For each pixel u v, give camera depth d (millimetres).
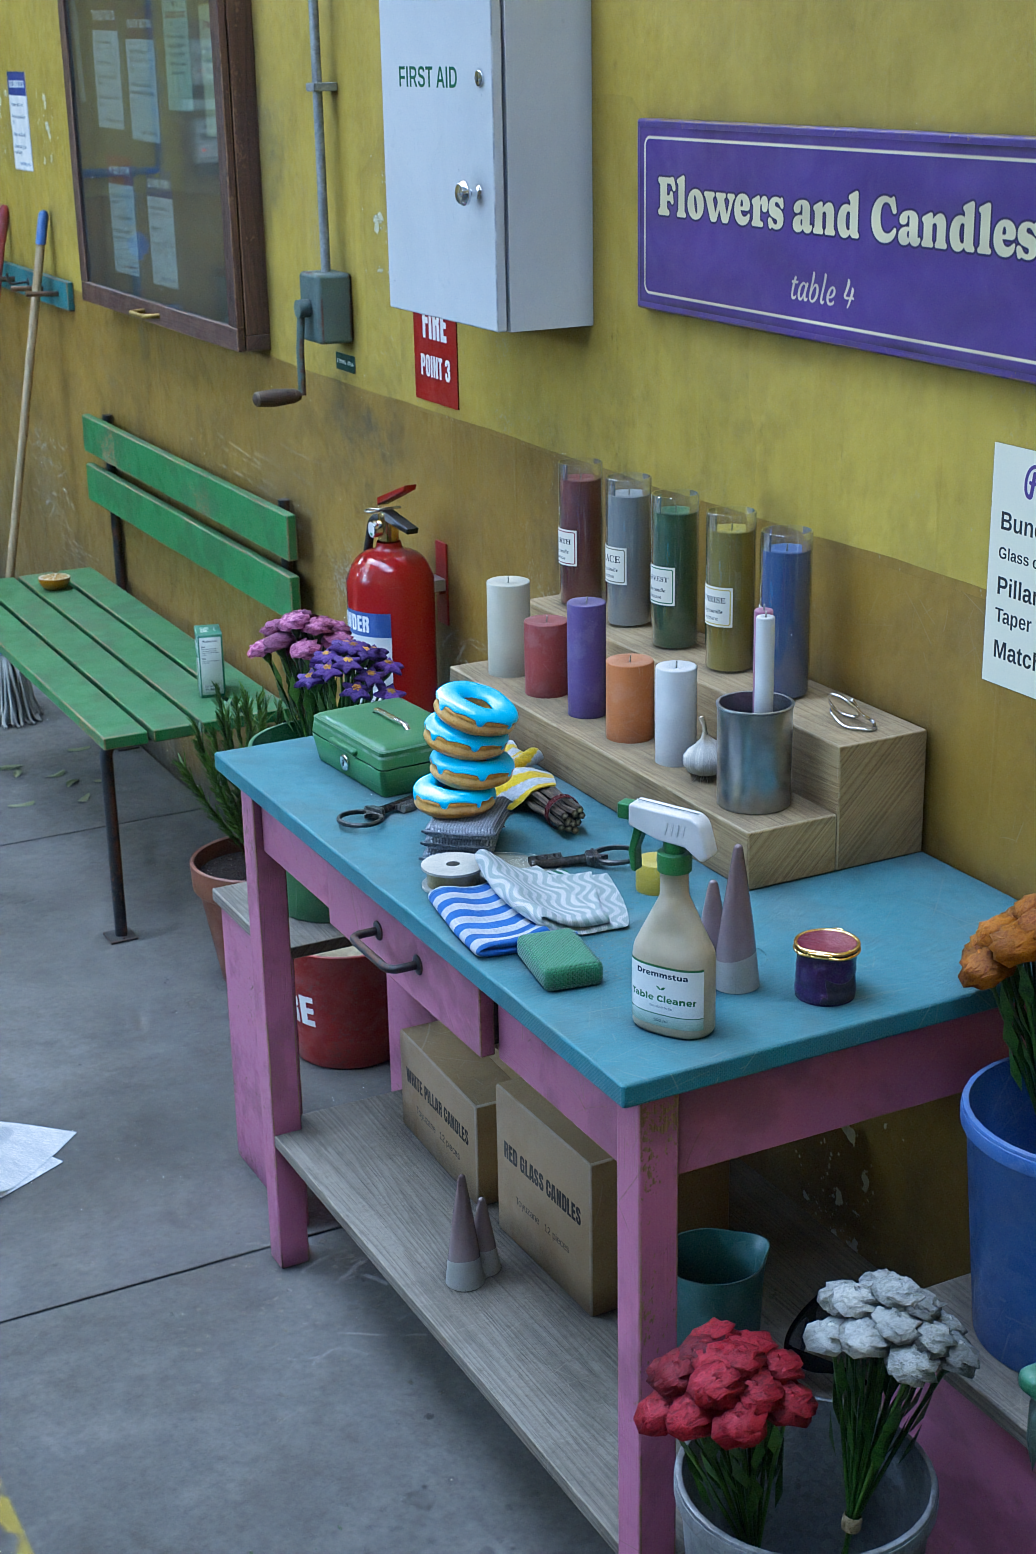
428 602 3469
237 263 3992
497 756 2458
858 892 2341
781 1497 2111
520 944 2175
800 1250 2686
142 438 4910
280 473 4141
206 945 4167
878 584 2453
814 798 2412
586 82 2833
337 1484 2607
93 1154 3392
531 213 2851
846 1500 2013
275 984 2922
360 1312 2957
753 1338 1900
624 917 2282
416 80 2971
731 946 2087
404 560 3438
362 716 2760
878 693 2489
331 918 2602
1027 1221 1958
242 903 3174
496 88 2778
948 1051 2143
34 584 5114
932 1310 1944
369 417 3701
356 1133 2995
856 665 2519
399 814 2603
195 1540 2514
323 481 3946
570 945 2156
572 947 2151
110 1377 2825
